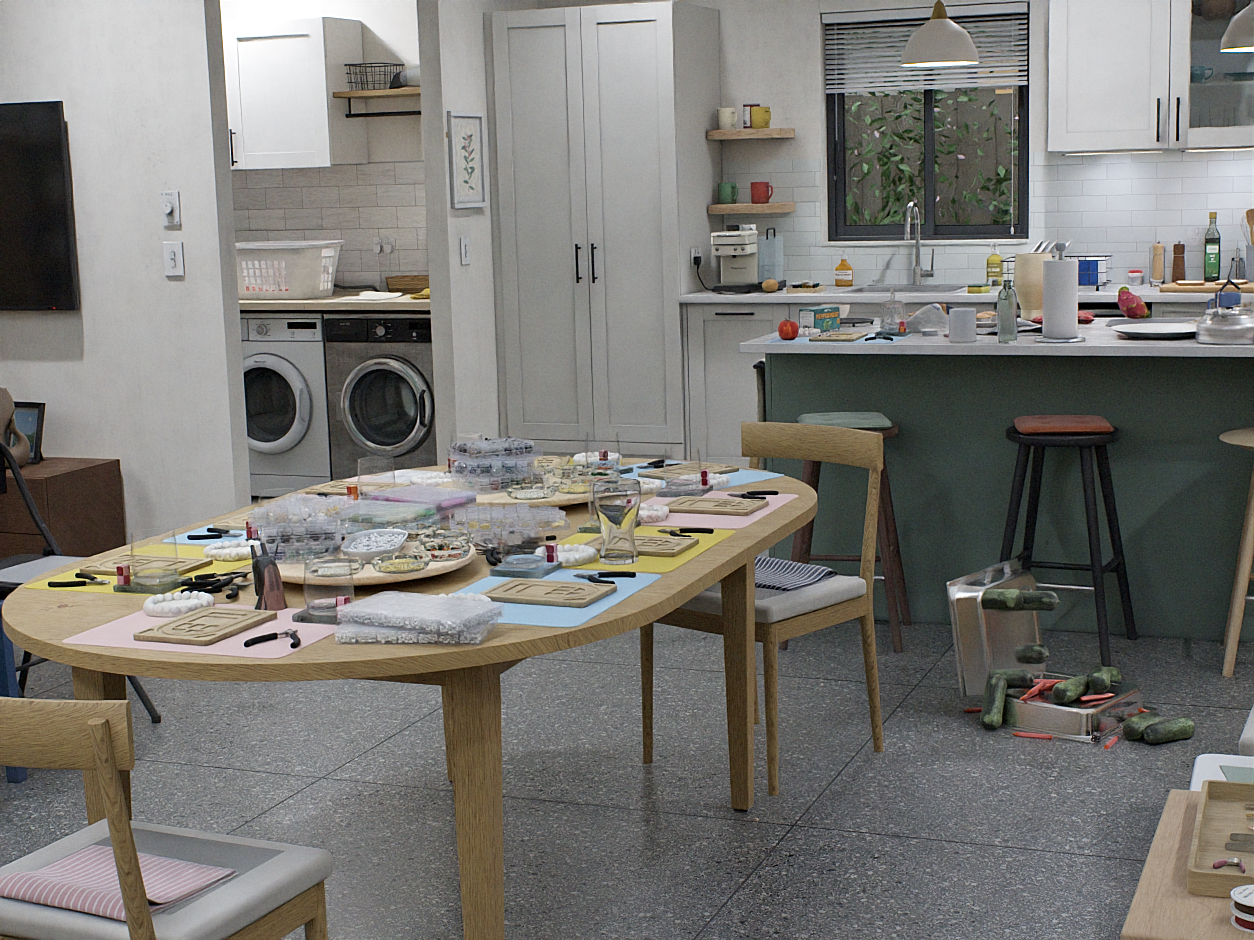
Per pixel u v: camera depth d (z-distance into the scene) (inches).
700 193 327.42
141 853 113.93
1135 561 229.40
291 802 178.81
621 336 324.53
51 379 267.20
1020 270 250.46
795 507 156.88
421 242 351.40
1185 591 227.82
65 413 267.25
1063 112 302.43
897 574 237.32
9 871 112.24
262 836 169.85
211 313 256.02
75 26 256.65
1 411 256.00
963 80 321.57
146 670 113.77
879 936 144.04
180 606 124.08
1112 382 227.06
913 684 212.46
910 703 205.12
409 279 353.49
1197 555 226.65
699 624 180.24
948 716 199.96
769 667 174.80
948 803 173.13
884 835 165.45
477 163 323.80
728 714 171.17
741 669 169.94
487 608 117.76
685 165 320.05
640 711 205.14
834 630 237.83
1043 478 231.83
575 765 187.32
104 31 255.13
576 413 329.81
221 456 259.02
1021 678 195.84
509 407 333.91
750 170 335.54
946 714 200.69
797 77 330.32
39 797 182.45
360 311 337.52
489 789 120.60
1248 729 132.58
